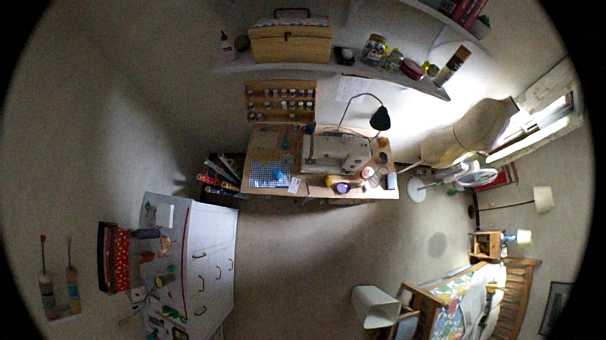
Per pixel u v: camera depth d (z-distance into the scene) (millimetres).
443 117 767
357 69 433
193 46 465
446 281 977
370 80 664
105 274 348
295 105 865
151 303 535
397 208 1613
